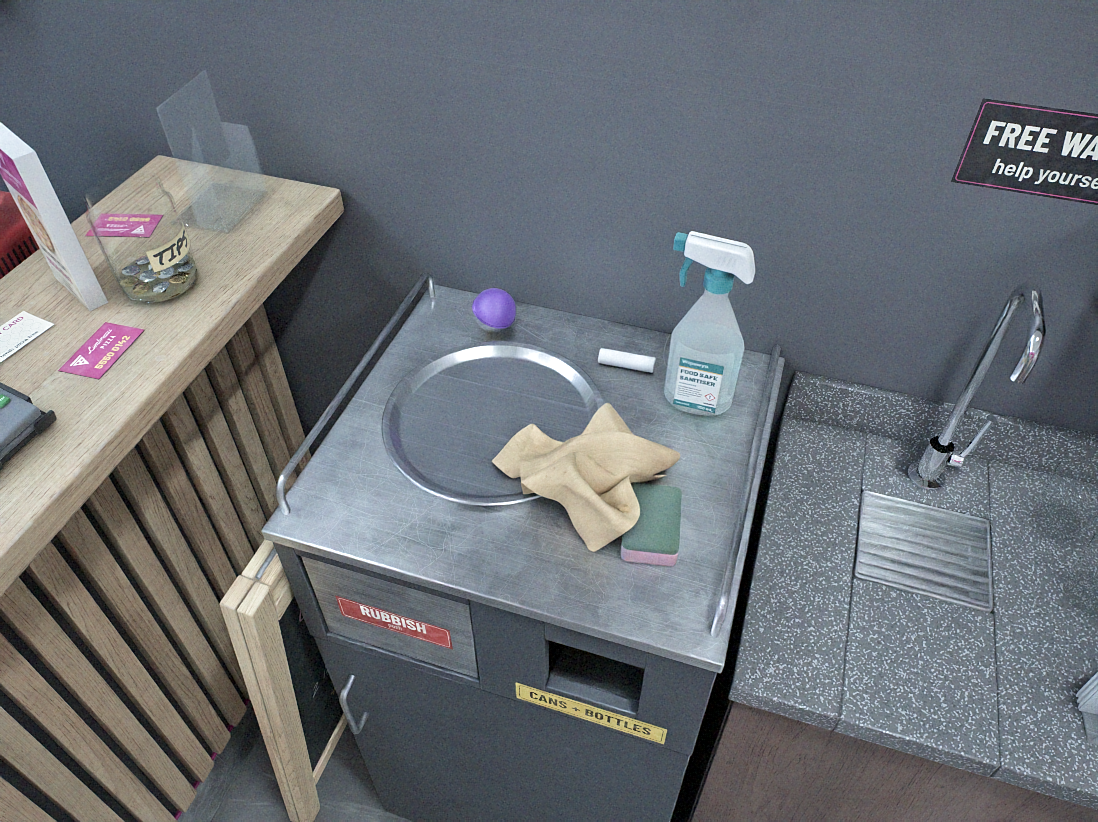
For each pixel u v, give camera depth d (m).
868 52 0.899
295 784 1.506
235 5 1.101
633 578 0.961
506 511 1.026
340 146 1.207
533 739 1.209
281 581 1.117
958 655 1.003
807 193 1.032
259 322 1.457
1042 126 0.895
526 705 1.135
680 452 1.092
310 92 1.159
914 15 0.861
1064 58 0.846
